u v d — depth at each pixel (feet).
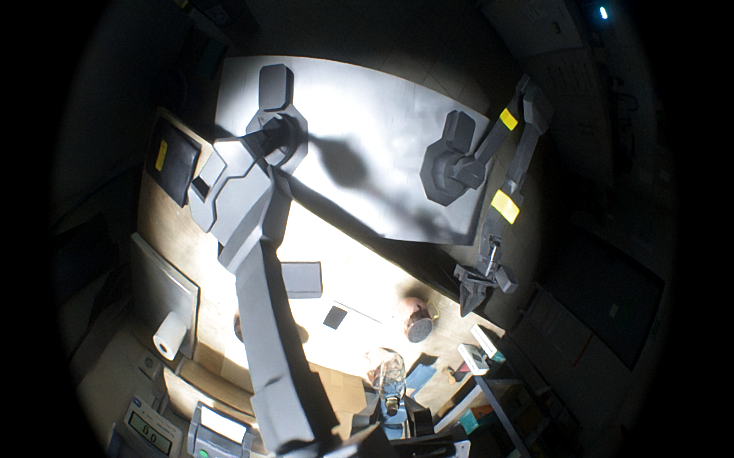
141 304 1.169
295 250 1.548
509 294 6.821
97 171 1.209
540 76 3.664
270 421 0.259
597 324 3.779
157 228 1.198
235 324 1.277
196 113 3.138
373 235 2.256
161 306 1.243
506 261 6.170
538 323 6.520
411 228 2.326
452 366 2.495
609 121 2.106
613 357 2.248
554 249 7.062
